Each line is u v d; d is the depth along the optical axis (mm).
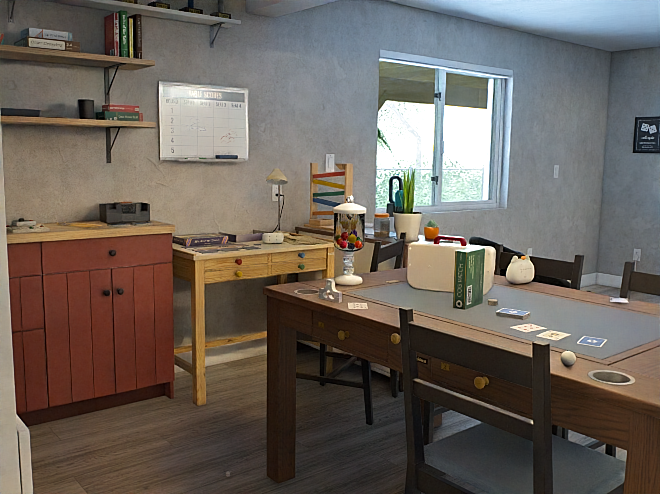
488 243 4167
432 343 1600
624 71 6261
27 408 2885
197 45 3623
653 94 6063
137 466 2624
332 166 4317
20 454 1125
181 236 3571
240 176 3893
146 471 2584
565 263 2671
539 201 5864
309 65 4115
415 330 1637
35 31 2911
